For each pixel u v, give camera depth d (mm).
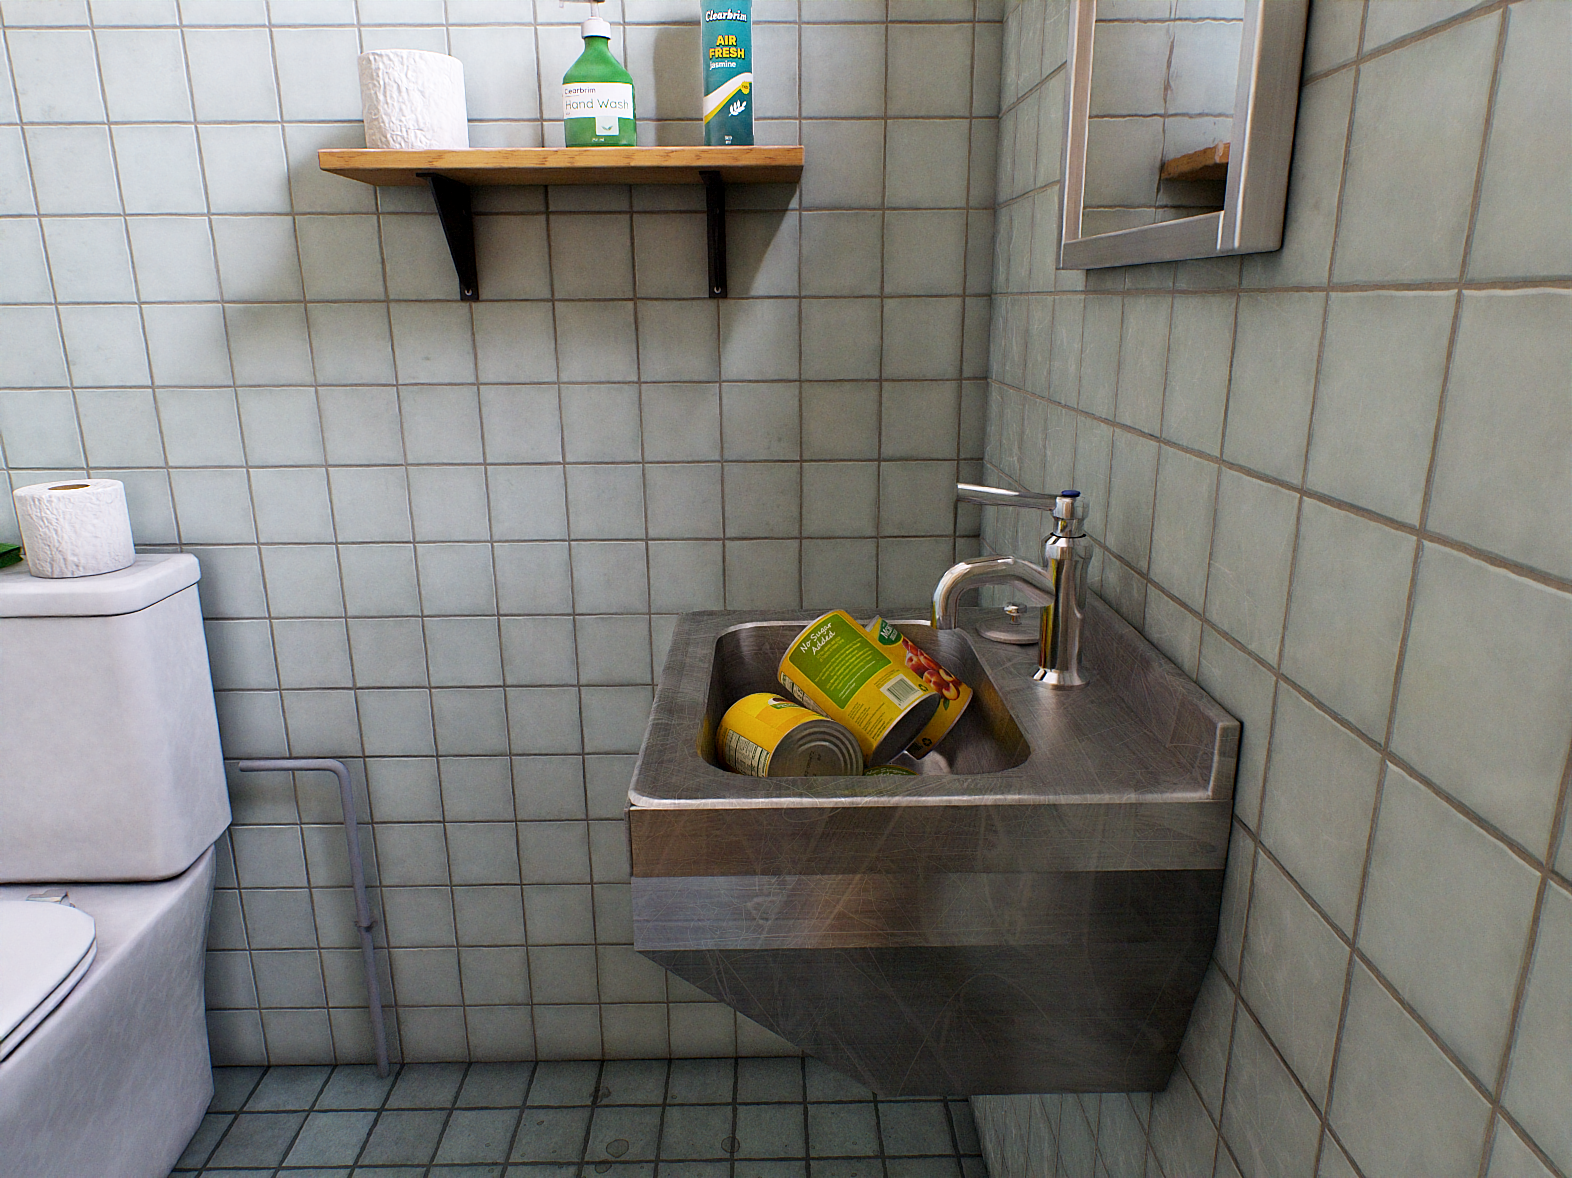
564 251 1247
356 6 1172
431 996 1527
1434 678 428
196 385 1284
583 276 1255
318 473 1316
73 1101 1119
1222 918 633
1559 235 358
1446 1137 424
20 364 1274
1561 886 361
